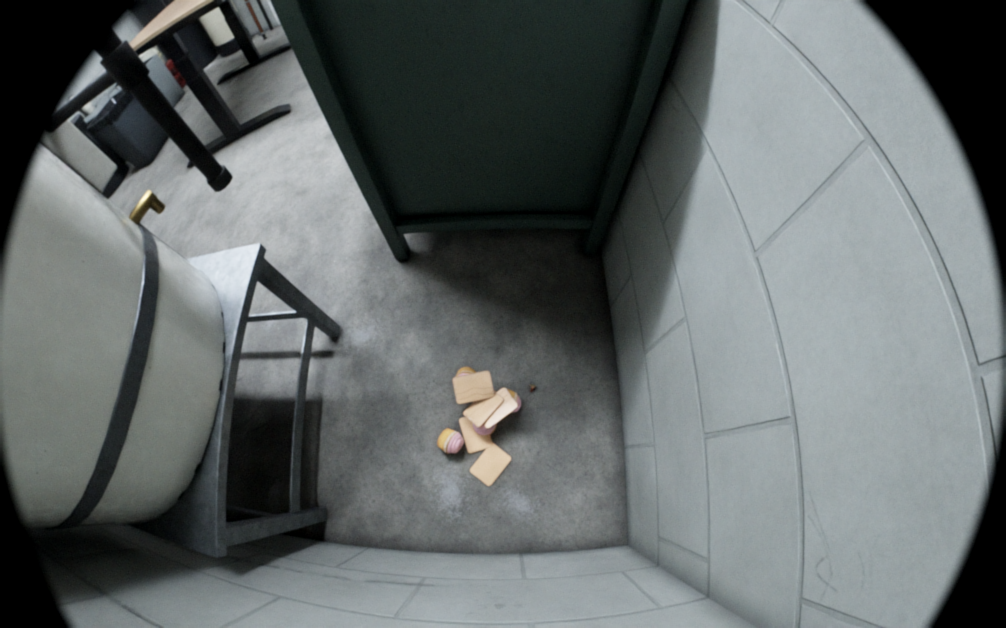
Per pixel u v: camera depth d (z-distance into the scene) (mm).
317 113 1347
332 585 512
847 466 212
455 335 978
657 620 374
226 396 494
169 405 377
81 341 229
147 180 1347
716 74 339
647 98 507
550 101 571
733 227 386
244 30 1375
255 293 1045
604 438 885
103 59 158
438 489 857
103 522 309
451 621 420
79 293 224
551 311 993
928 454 131
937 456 123
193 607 302
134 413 313
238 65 1707
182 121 302
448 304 1006
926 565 111
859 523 186
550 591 536
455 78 518
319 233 1105
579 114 598
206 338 468
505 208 897
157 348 355
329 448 890
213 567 461
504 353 959
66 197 202
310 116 1344
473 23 412
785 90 232
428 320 993
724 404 432
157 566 380
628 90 527
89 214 242
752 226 346
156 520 421
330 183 1179
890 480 162
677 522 549
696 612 371
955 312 112
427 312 1001
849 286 213
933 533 113
